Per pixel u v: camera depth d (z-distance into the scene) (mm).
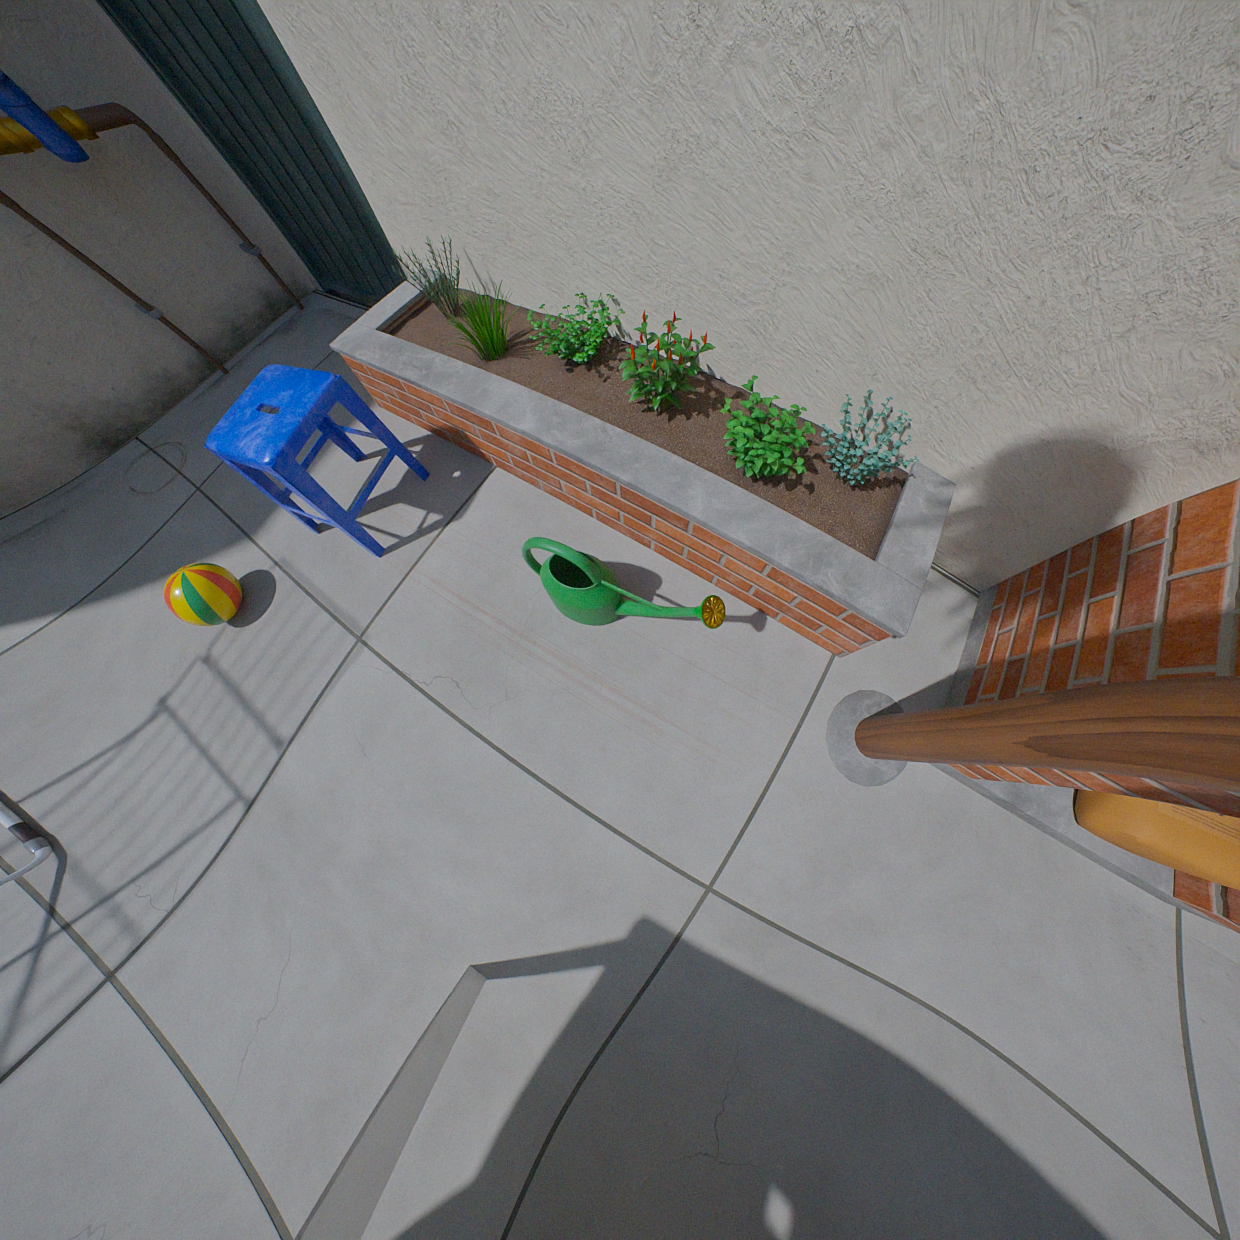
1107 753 357
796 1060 746
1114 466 602
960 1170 690
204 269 1312
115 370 1263
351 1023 775
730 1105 721
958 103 408
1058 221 434
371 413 941
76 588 1149
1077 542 759
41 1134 748
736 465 877
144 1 966
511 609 1095
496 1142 707
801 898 866
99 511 1252
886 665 1031
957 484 858
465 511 1192
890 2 390
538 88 595
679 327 938
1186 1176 702
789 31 428
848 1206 675
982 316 552
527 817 936
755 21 435
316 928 840
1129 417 540
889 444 890
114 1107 750
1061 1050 741
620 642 1063
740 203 609
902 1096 719
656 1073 745
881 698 999
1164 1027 756
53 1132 747
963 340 600
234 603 1044
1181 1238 683
